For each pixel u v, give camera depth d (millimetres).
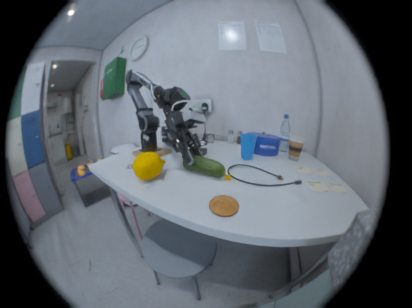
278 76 571
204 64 745
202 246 381
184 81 842
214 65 721
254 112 713
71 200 942
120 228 835
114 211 1024
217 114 819
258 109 697
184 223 196
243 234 155
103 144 1647
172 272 268
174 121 365
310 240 105
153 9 678
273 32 454
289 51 464
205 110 789
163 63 862
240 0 412
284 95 593
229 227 171
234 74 690
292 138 437
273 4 312
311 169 349
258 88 656
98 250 537
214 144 732
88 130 1918
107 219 891
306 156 512
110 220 891
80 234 585
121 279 395
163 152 511
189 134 390
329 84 327
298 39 382
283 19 356
